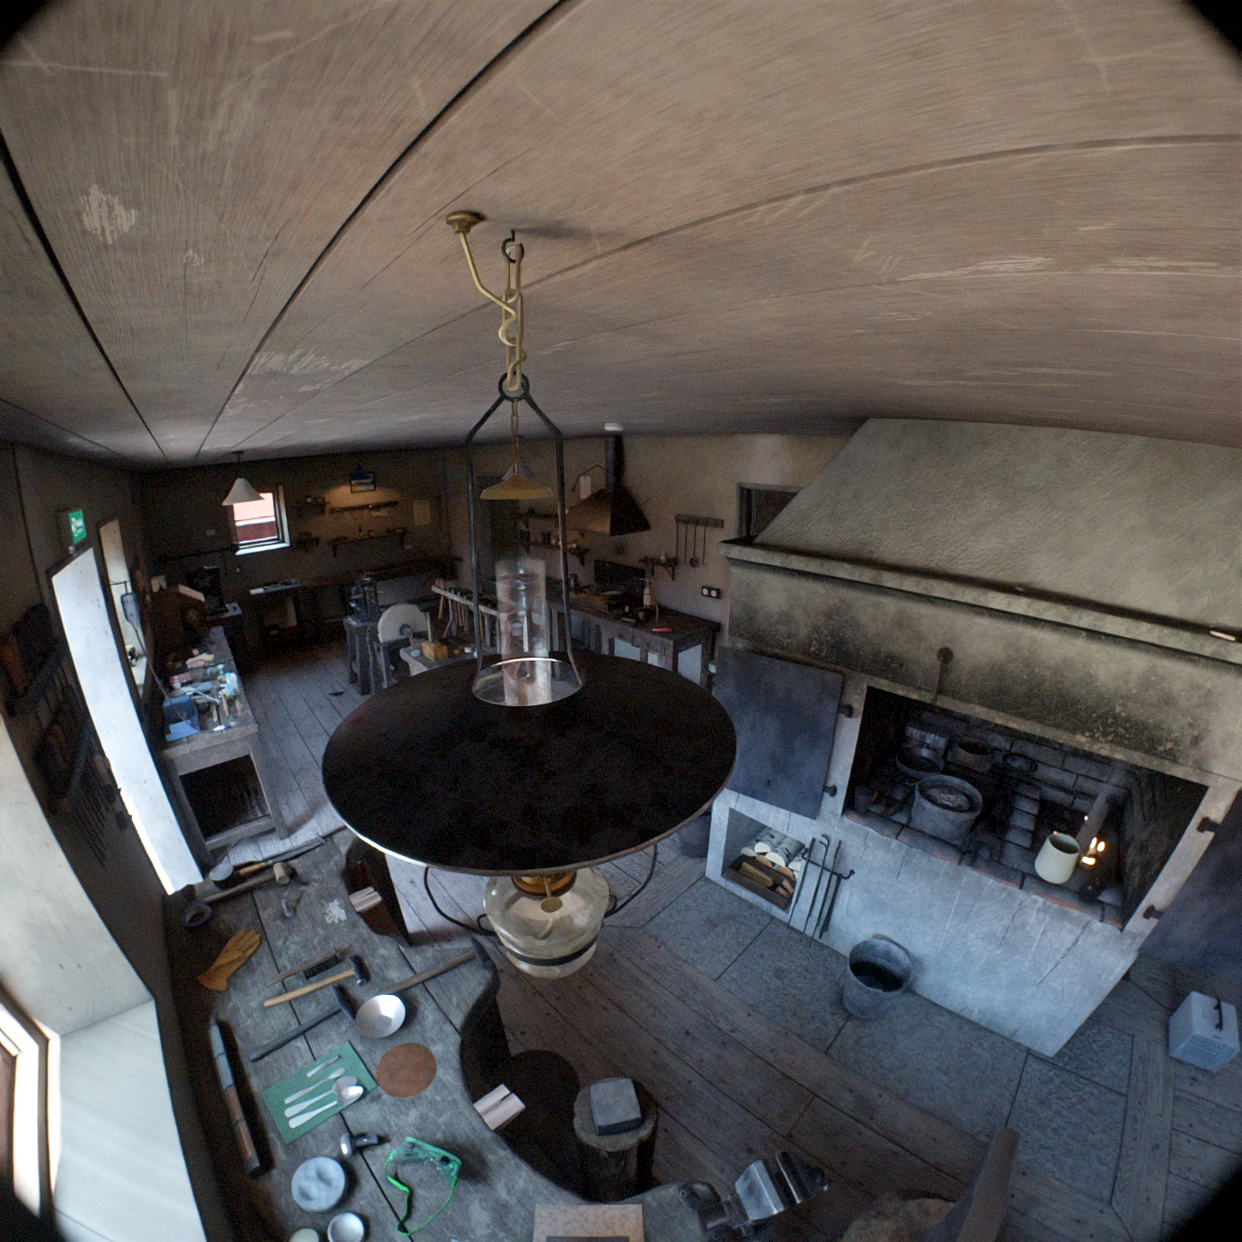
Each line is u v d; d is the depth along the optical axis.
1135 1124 1.064
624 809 0.342
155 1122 0.649
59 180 0.158
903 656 1.770
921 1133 1.306
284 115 0.173
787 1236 1.051
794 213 0.310
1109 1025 1.496
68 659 1.227
